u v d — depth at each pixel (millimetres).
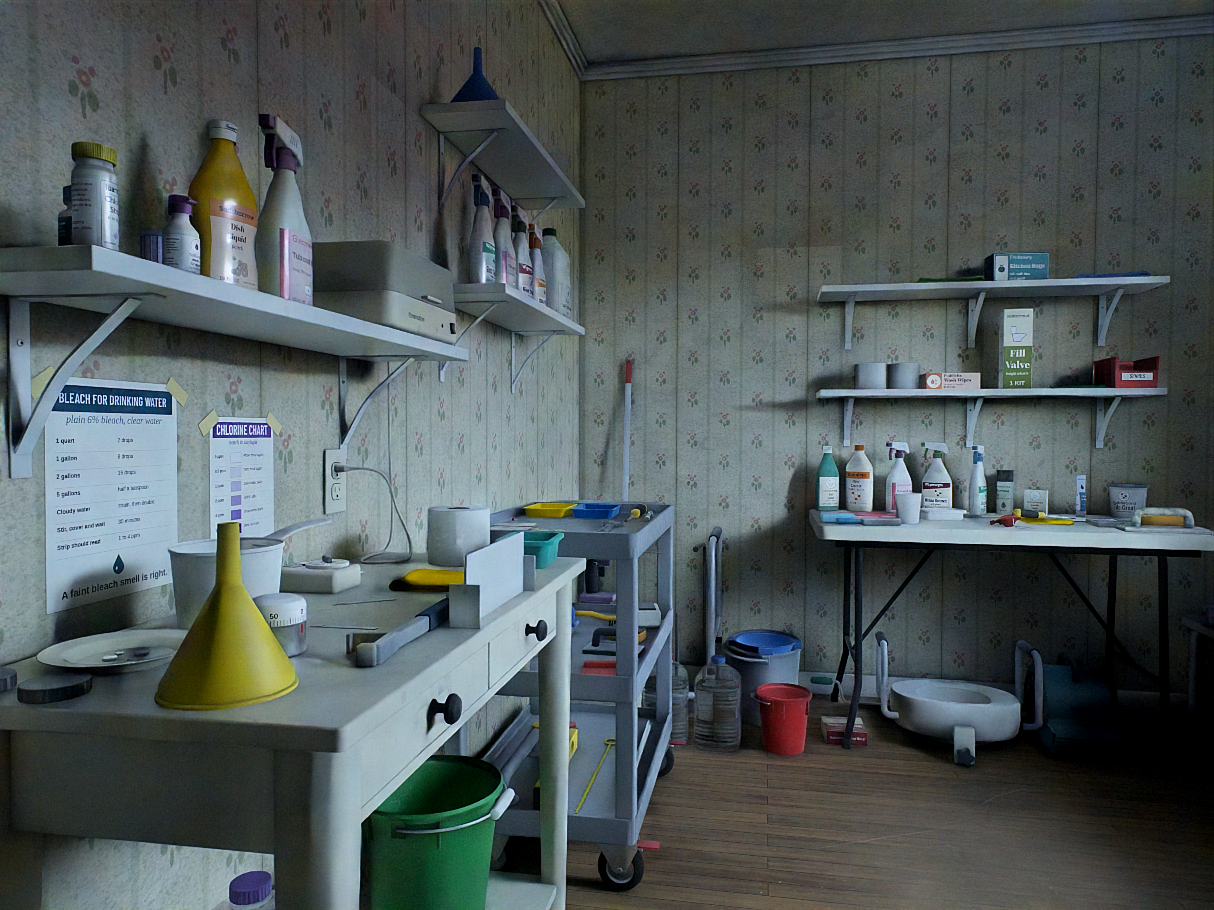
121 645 891
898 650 3227
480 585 1000
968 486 3167
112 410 984
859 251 3217
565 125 3157
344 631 987
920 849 2062
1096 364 3009
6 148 848
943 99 3151
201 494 1140
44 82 892
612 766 2168
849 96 3210
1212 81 2992
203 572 918
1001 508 3058
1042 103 3091
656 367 3366
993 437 3148
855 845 2078
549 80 2922
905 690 2826
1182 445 3036
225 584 754
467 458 2149
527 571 1238
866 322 3218
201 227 1000
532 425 2745
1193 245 3015
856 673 2728
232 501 1204
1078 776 2509
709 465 3337
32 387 877
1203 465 3026
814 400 3259
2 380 845
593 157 3390
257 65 1258
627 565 1796
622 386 3392
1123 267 3056
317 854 699
